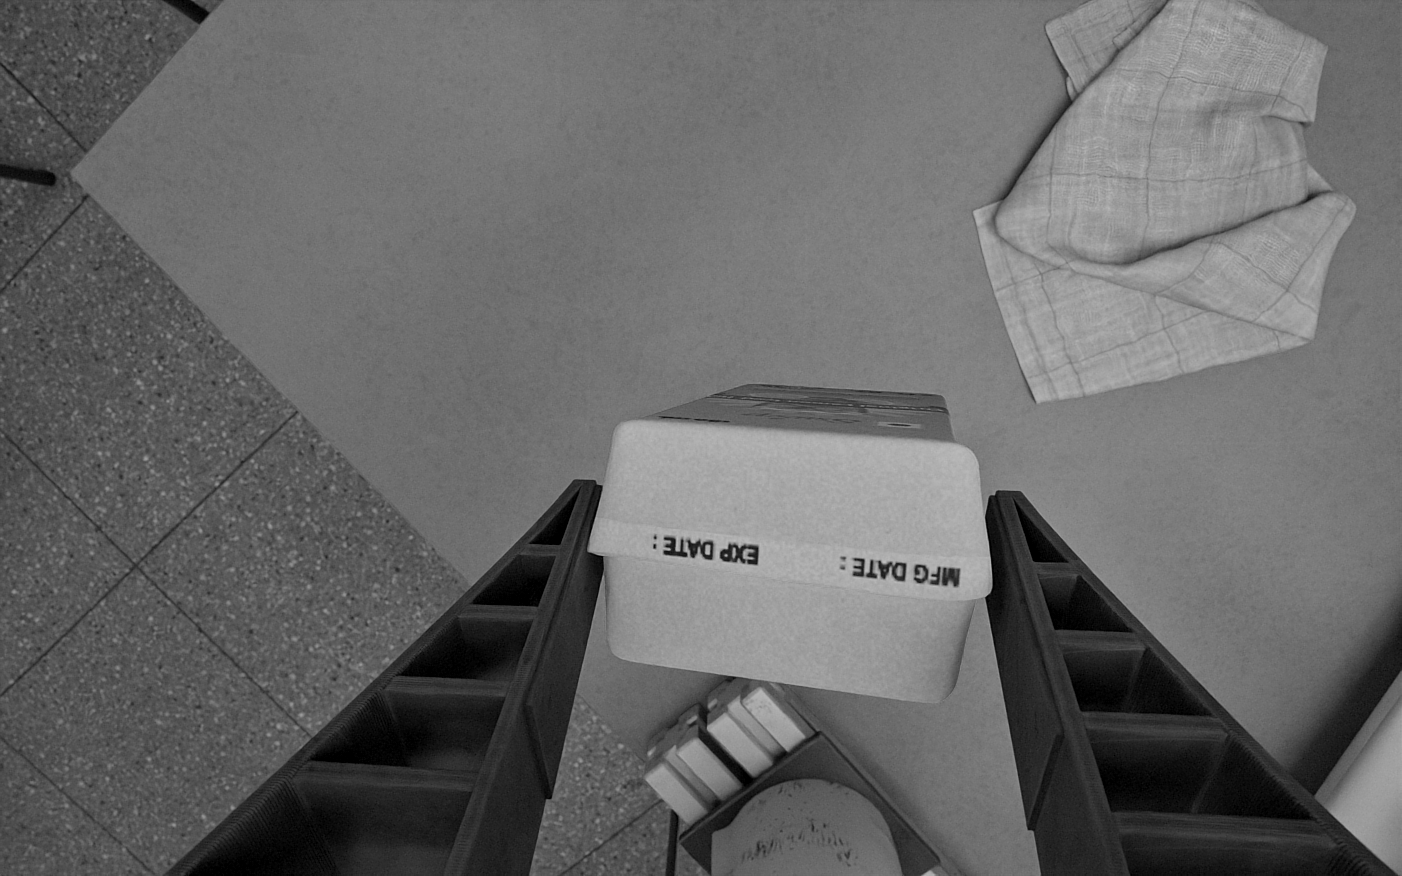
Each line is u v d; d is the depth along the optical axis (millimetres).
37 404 1362
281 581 1413
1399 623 525
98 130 1263
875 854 463
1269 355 492
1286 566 519
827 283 492
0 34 1240
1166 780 119
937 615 141
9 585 1435
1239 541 517
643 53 469
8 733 1499
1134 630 128
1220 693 539
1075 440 507
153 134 488
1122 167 453
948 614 141
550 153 482
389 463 526
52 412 1364
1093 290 478
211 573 1415
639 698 555
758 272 492
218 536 1400
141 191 495
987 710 548
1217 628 530
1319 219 451
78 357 1342
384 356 512
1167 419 502
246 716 1472
